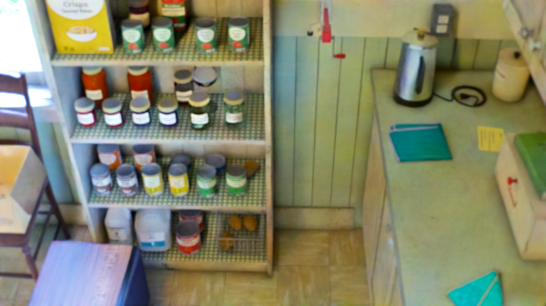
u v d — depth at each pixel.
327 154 2.918
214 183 2.719
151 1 2.440
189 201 2.737
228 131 2.523
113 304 2.463
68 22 2.225
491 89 2.489
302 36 2.534
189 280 2.993
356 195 3.077
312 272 3.020
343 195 3.078
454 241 1.949
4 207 2.485
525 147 1.944
